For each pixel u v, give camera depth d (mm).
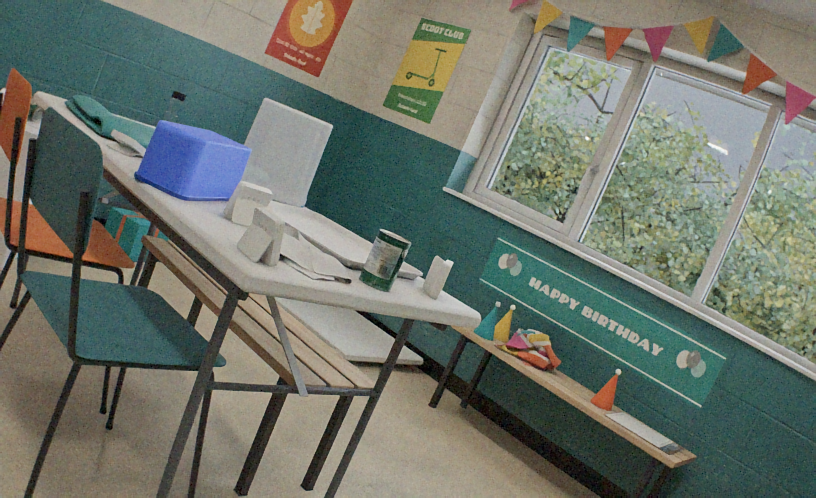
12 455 1482
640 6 3180
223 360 1510
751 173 2886
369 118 4263
